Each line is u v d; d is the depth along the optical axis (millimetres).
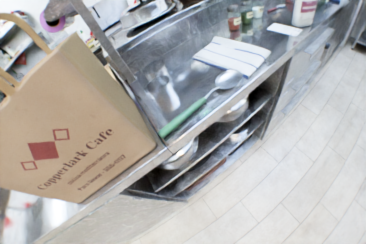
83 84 145
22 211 318
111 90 234
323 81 1114
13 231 278
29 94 113
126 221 468
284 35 389
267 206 779
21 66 1487
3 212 349
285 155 918
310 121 973
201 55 442
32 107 122
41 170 171
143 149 283
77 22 1649
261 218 751
